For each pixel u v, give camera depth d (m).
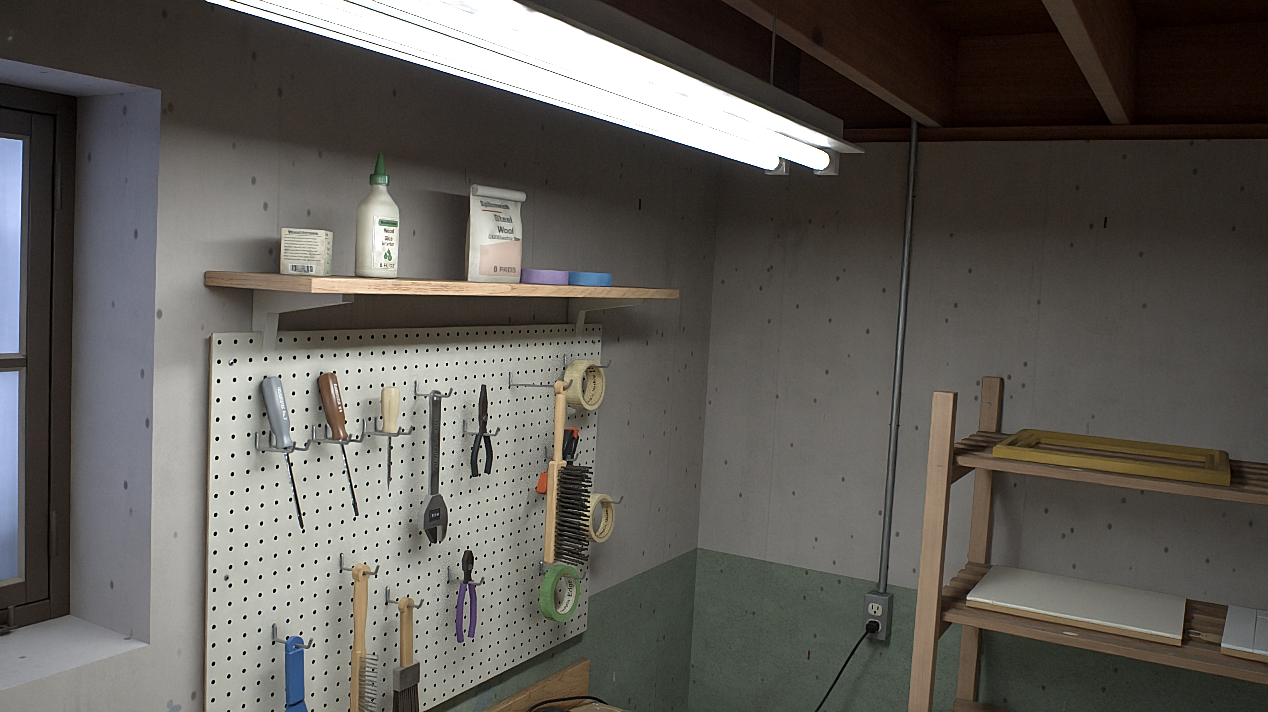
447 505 1.763
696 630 2.715
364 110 1.550
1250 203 2.060
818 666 2.551
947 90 2.416
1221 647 1.769
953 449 1.916
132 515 1.306
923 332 2.397
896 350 2.410
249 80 1.363
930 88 2.281
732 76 1.204
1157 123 2.272
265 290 1.384
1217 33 2.207
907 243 2.389
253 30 1.362
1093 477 1.804
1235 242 2.076
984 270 2.324
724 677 2.680
